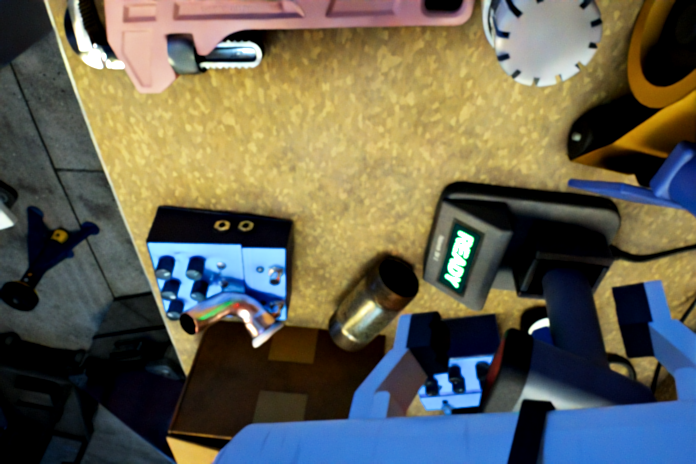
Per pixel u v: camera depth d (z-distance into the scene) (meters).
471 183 0.421
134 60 0.340
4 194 1.592
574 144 0.370
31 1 0.826
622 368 0.585
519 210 0.416
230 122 0.395
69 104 1.386
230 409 0.491
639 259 0.461
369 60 0.355
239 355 0.536
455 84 0.363
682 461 0.108
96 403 2.501
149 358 1.631
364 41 0.346
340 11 0.318
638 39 0.316
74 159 1.513
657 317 0.146
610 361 0.558
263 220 0.457
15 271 1.885
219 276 0.456
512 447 0.125
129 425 1.904
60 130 1.446
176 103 0.387
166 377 1.647
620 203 0.426
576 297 0.392
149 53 0.337
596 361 0.347
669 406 0.118
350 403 0.505
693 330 0.533
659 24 0.312
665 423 0.115
